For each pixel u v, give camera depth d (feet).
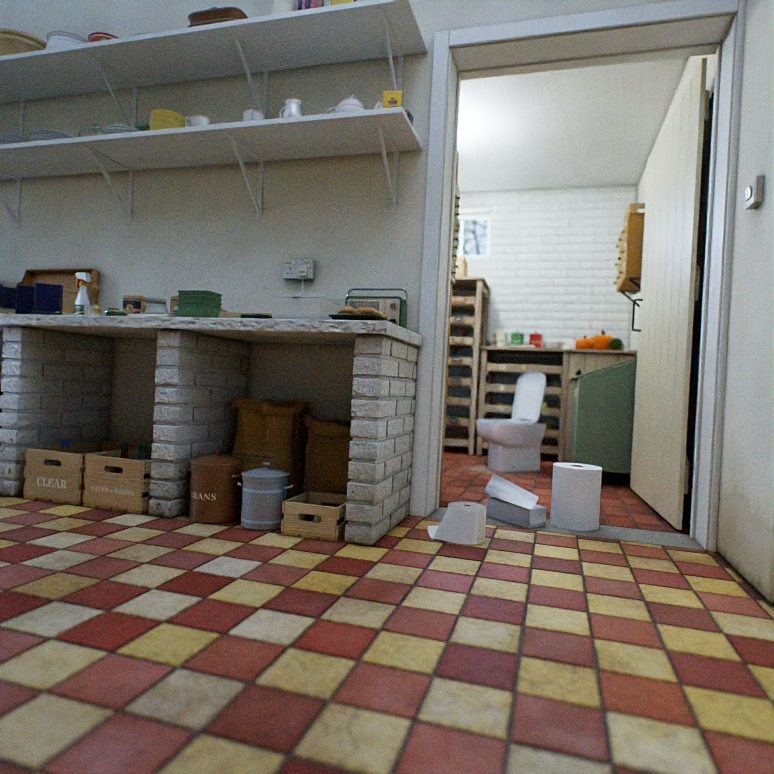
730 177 6.844
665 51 7.612
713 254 7.285
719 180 7.187
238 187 8.825
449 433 17.454
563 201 16.553
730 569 6.202
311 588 4.996
